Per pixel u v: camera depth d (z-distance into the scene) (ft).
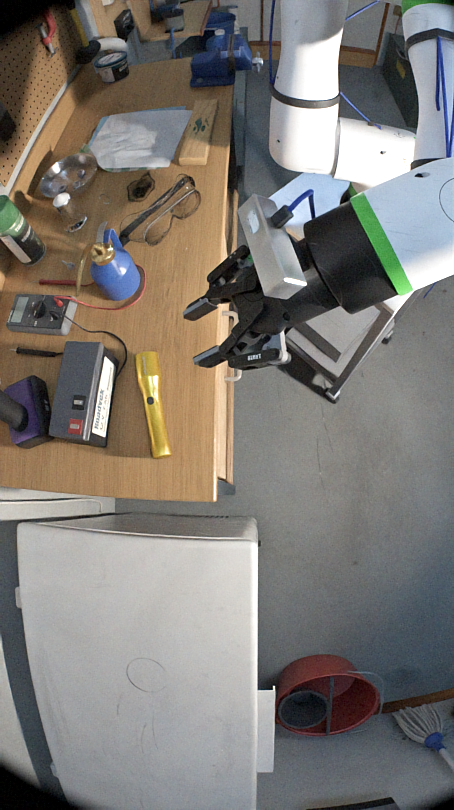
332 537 4.743
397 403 5.126
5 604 2.201
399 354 5.285
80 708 1.849
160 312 2.248
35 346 2.216
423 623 4.420
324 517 4.804
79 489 2.017
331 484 4.898
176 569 2.103
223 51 2.428
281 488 4.896
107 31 2.870
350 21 5.888
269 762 1.812
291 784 2.523
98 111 2.781
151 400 2.005
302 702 3.784
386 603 4.515
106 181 2.523
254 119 6.472
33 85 1.988
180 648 1.986
